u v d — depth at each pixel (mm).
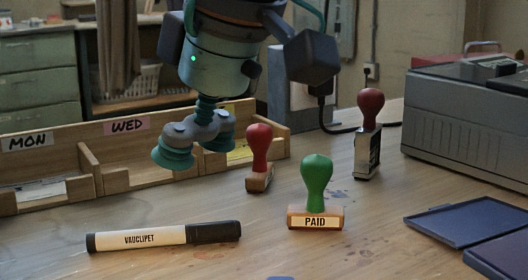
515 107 519
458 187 562
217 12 306
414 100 628
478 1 2508
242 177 597
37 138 572
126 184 552
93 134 607
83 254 428
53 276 393
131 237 430
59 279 390
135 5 1815
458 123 582
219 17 312
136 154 643
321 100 743
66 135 590
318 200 463
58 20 3327
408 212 504
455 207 504
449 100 586
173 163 366
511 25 2427
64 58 3284
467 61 693
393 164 635
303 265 413
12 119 3183
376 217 495
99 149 616
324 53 276
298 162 644
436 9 2613
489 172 559
